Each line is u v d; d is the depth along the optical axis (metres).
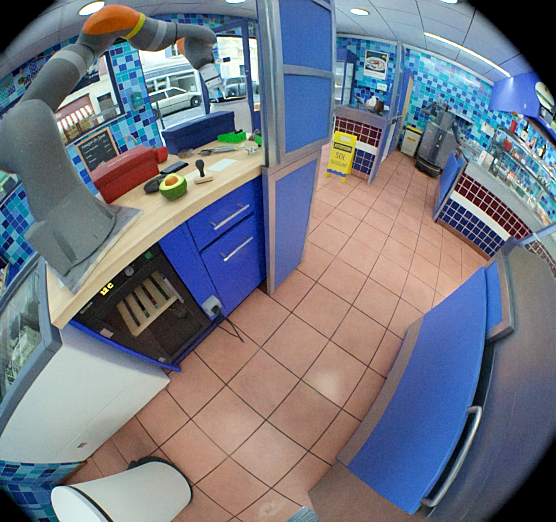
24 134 0.122
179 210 0.482
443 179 1.691
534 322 0.155
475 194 1.135
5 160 0.118
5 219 0.954
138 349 0.661
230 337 1.154
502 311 0.300
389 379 0.814
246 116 1.824
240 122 1.830
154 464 0.624
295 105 0.463
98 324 0.460
